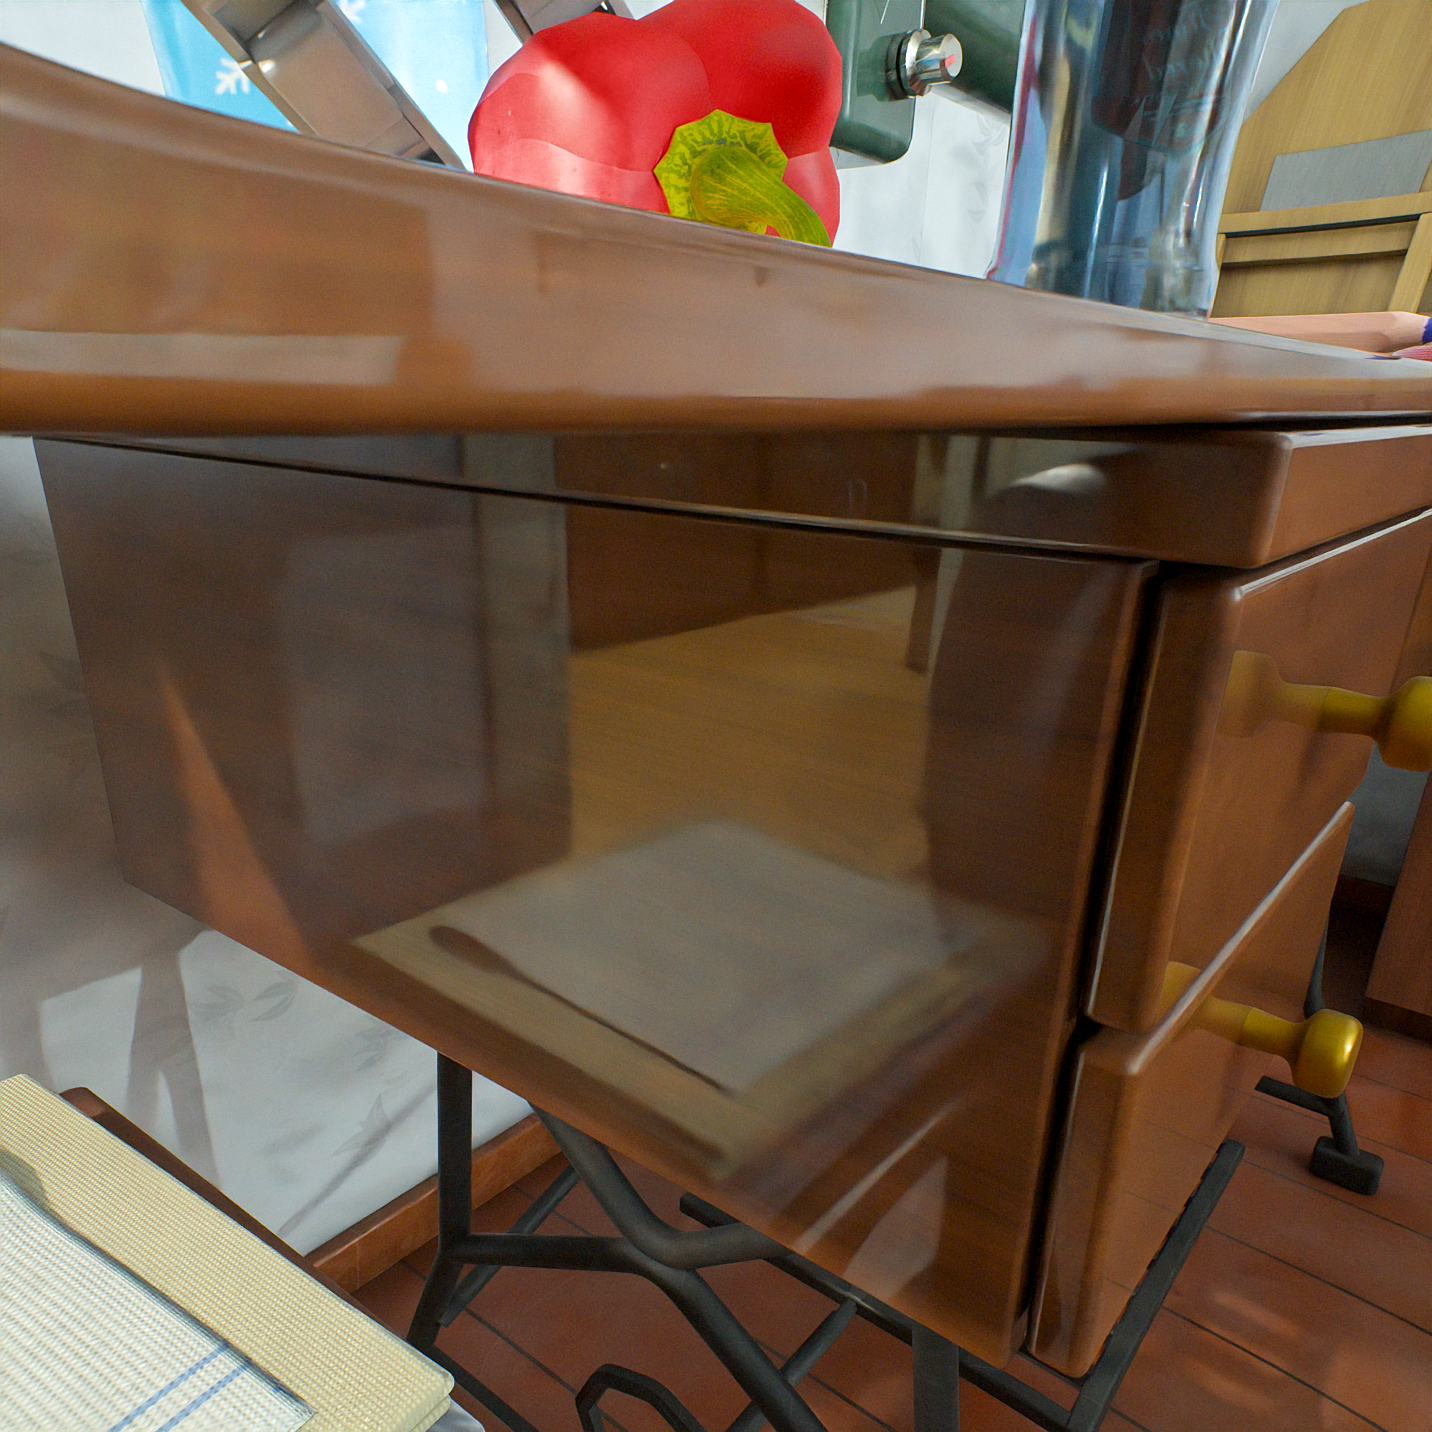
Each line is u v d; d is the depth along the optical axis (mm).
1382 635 318
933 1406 437
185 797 441
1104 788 210
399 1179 876
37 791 590
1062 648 203
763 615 243
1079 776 209
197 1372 307
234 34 264
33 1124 404
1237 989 287
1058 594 201
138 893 647
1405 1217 967
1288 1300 873
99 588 433
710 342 70
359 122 271
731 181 224
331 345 51
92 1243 350
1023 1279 257
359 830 370
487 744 316
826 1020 266
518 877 325
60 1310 327
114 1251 348
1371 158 1260
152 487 386
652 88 217
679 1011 298
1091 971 223
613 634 273
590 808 297
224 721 404
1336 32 1278
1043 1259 251
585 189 222
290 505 340
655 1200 950
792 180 239
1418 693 260
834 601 230
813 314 78
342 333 51
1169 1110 257
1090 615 199
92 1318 324
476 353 57
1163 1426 768
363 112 270
